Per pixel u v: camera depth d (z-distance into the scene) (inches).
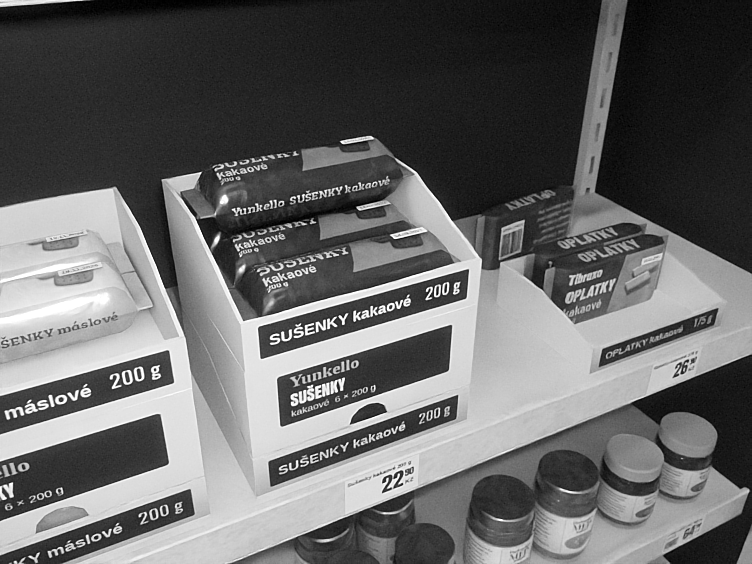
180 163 32.14
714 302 31.82
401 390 24.34
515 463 41.43
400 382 24.15
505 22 36.74
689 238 40.79
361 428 24.27
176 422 20.61
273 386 21.68
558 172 43.20
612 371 29.35
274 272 21.26
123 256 24.11
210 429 26.26
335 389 22.91
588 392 27.77
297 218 25.46
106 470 20.23
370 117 35.57
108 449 19.95
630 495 36.07
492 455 26.70
